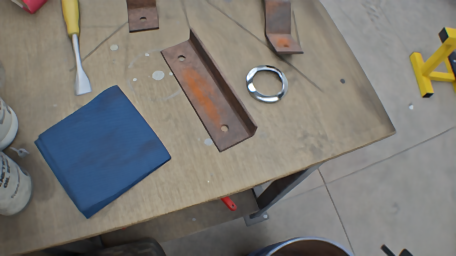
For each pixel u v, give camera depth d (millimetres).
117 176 400
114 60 478
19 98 441
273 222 1193
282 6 506
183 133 441
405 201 1261
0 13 502
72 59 474
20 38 483
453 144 1392
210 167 426
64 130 423
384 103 1443
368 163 1317
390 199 1260
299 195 1249
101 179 401
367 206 1242
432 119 1436
